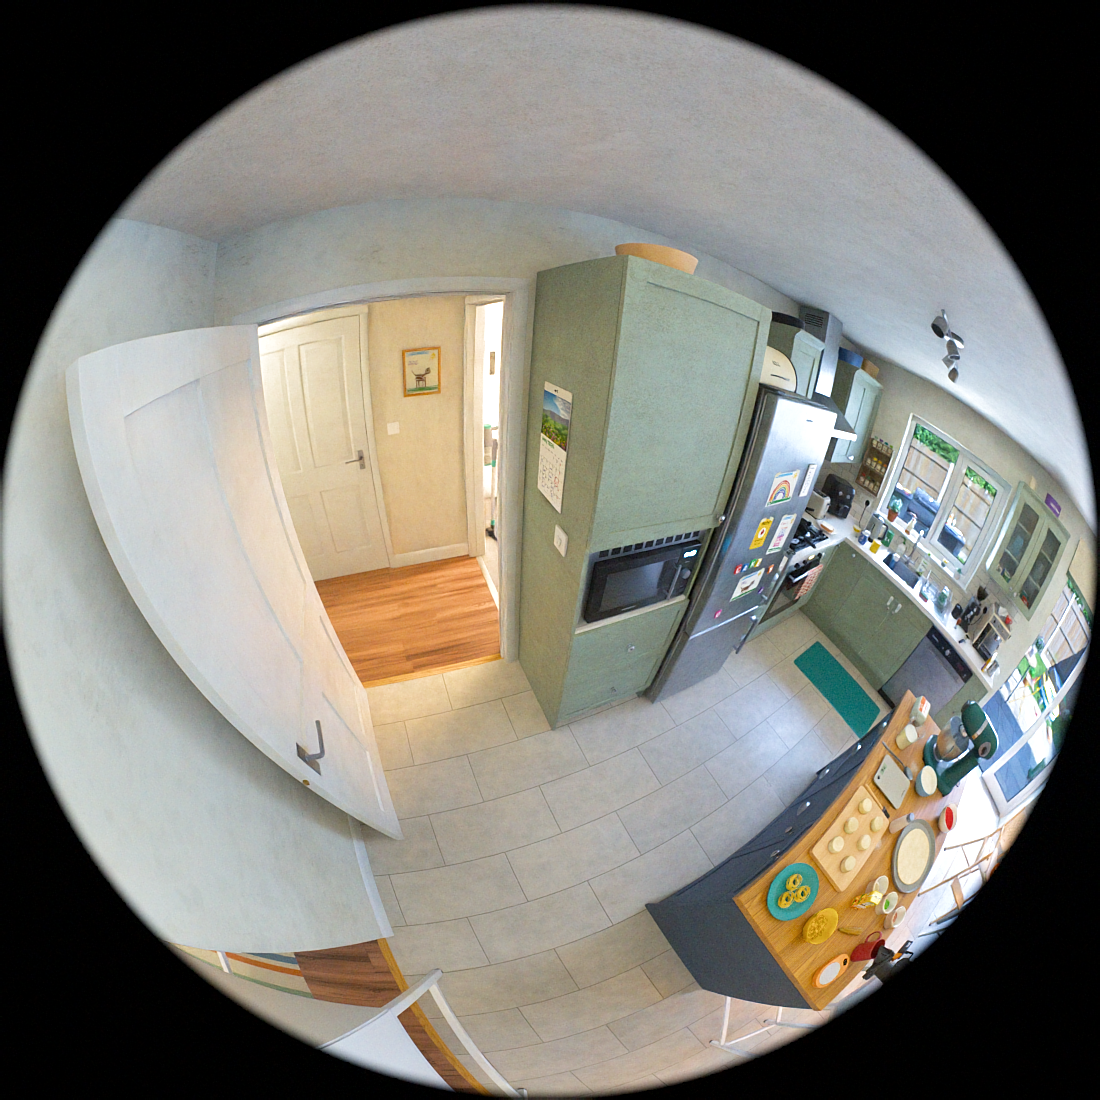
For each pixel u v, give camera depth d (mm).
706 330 819
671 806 1502
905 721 872
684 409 956
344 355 1847
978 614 1226
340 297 829
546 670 1765
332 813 1063
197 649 389
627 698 2095
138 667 330
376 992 445
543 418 1236
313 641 1174
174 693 436
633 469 1014
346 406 2063
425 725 1835
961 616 1342
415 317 1896
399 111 203
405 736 1755
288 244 616
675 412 951
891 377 1747
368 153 338
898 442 1887
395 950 716
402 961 669
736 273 1261
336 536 2561
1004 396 417
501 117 287
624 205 787
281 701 722
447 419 2422
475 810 1460
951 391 1119
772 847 826
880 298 672
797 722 1867
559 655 1544
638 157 430
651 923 944
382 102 157
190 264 358
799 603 2563
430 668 2168
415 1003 449
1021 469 667
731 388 973
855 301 885
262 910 291
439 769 1625
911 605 1649
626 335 752
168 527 366
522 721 1931
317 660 1154
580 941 884
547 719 1936
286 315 793
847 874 440
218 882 232
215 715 583
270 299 712
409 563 2969
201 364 431
